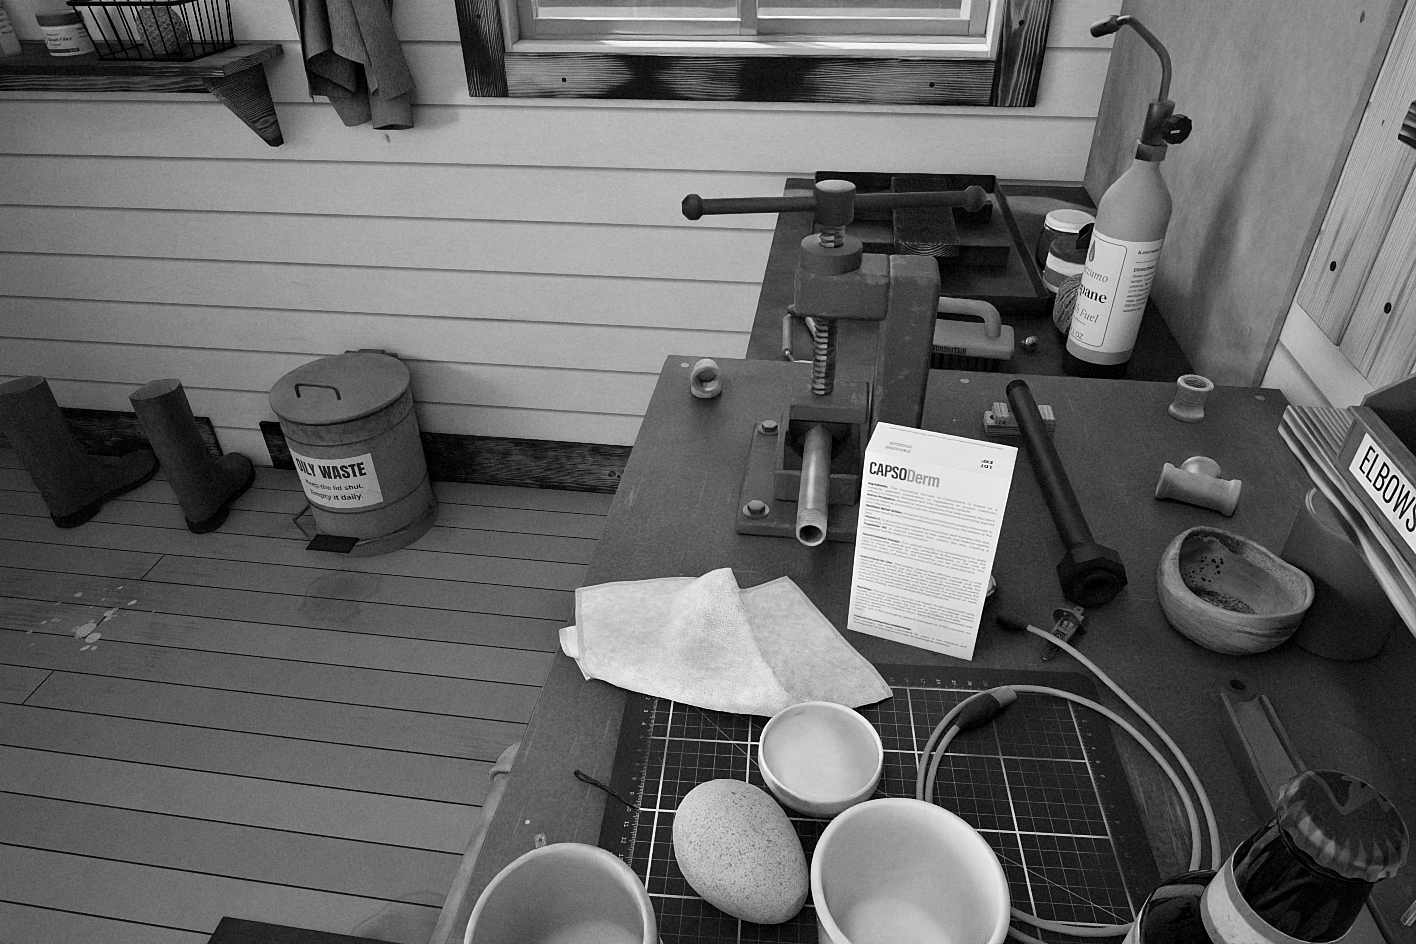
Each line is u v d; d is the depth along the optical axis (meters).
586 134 1.746
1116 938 0.448
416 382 2.142
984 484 0.526
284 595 1.955
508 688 1.732
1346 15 0.795
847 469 0.702
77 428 2.369
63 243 2.061
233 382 2.222
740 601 0.626
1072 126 1.611
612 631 0.614
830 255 0.628
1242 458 0.790
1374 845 0.241
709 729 0.558
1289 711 0.565
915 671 0.593
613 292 1.932
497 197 1.846
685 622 0.616
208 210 1.959
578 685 0.593
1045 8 1.495
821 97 1.627
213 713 1.693
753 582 0.671
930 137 1.657
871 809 0.422
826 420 0.705
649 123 1.716
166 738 1.647
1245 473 0.772
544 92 1.693
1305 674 0.589
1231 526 0.714
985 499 0.531
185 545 2.099
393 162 1.835
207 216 1.967
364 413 1.860
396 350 2.098
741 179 1.753
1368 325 0.719
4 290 2.162
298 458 1.930
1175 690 0.581
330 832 1.486
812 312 0.652
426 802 1.530
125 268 2.076
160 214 1.981
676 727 0.560
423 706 1.700
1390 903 0.463
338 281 2.014
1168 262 1.189
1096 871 0.477
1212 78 1.084
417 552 2.065
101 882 1.419
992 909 0.391
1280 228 0.891
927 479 0.538
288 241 1.974
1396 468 0.397
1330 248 0.783
